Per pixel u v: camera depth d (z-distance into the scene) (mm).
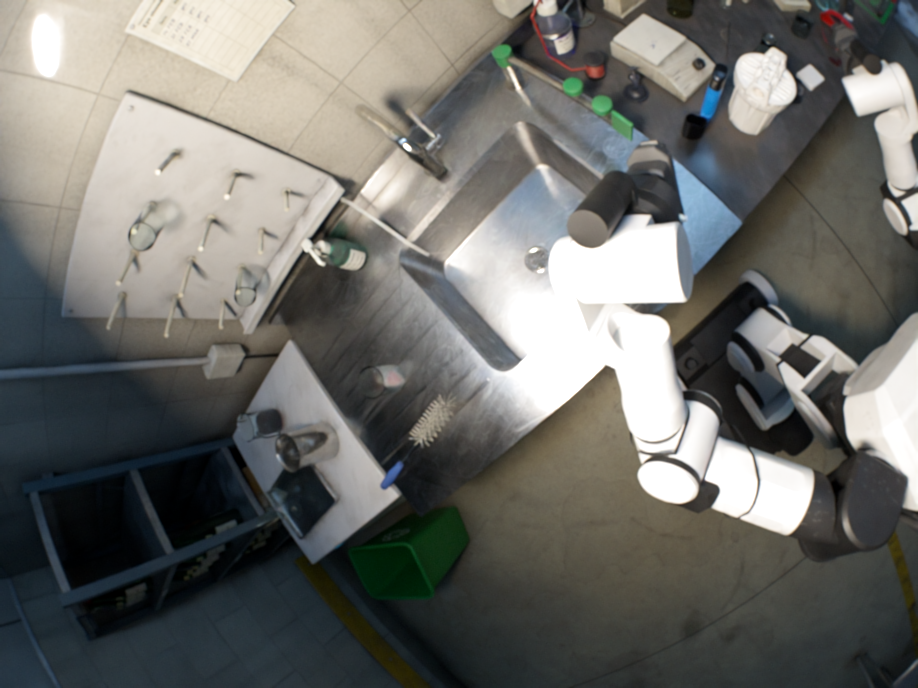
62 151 265
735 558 1287
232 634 1264
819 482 285
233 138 490
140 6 204
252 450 1184
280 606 1592
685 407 402
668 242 241
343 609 1841
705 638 1313
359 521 994
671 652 1383
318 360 984
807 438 912
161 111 352
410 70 639
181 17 265
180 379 859
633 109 638
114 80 263
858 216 991
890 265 928
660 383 335
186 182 483
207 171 500
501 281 1023
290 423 1084
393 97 677
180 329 742
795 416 935
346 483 1003
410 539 1450
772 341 725
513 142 808
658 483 377
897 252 899
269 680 1194
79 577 834
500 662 1780
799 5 383
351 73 561
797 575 1132
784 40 453
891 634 722
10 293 302
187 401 947
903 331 290
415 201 847
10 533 477
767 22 460
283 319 1009
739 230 1269
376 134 739
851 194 994
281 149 603
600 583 1554
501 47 617
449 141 807
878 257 959
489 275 1036
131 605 968
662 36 532
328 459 996
